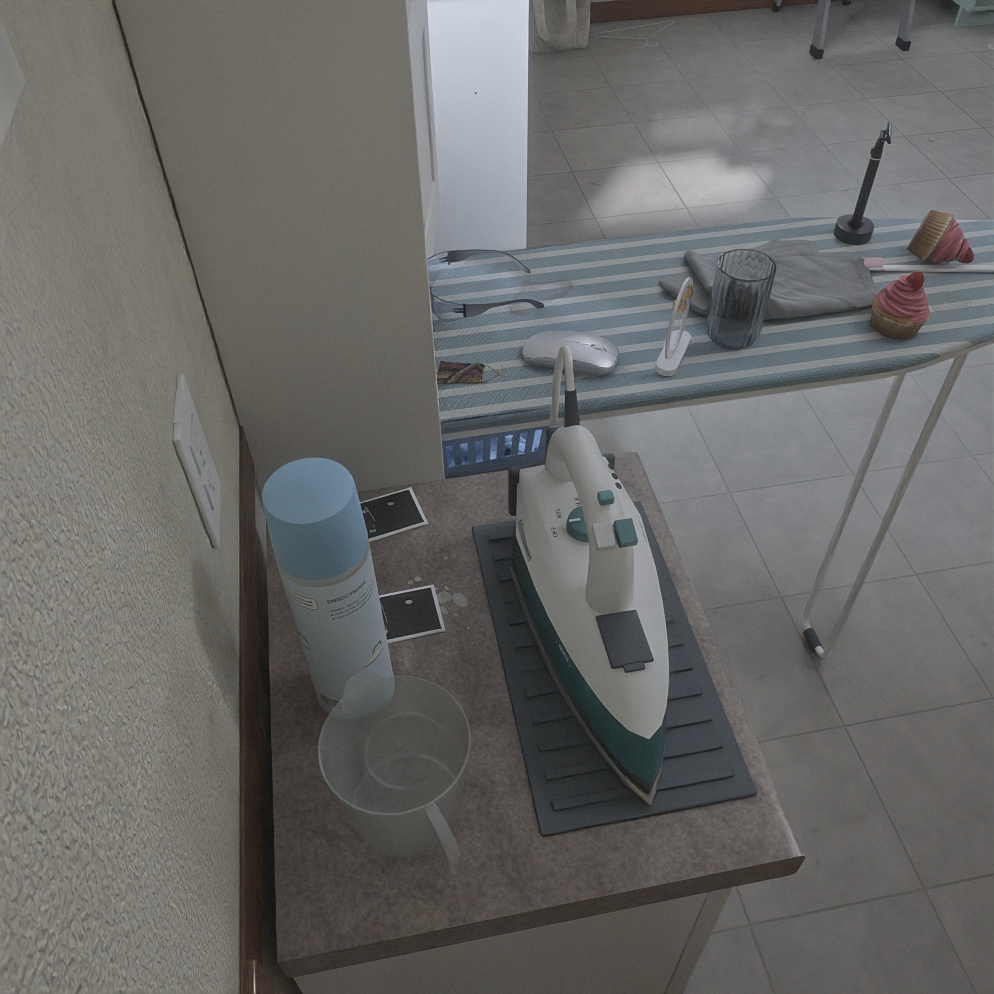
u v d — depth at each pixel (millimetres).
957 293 1171
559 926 713
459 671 787
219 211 750
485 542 878
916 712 1757
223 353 851
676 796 706
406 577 856
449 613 828
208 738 590
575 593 731
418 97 1345
